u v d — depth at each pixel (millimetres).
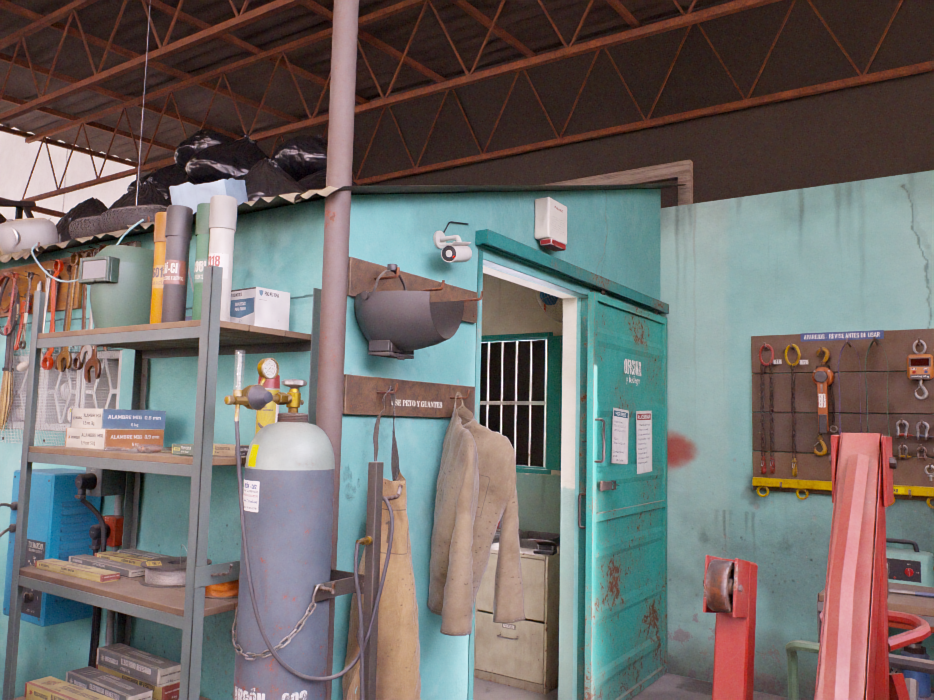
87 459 2243
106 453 2196
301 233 2426
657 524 4414
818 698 1217
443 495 2597
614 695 3837
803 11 6113
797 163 6031
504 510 2731
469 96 7882
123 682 2411
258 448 1929
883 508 1462
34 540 2750
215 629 2478
